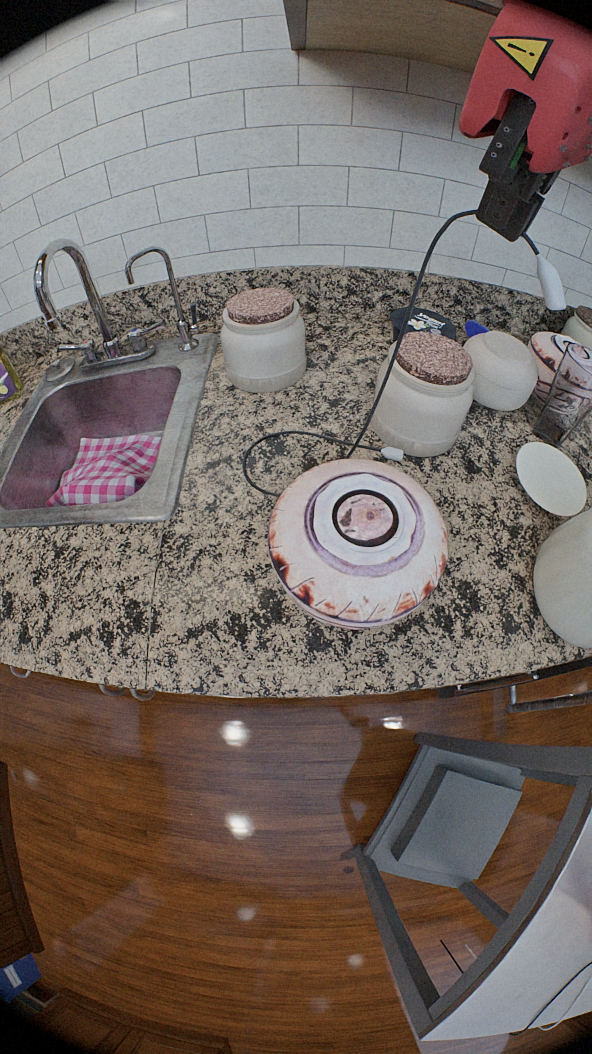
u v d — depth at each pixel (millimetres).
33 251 364
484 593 358
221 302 554
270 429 454
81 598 345
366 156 325
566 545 294
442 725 1082
